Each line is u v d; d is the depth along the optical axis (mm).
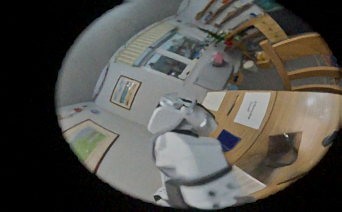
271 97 205
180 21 958
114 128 548
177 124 55
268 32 594
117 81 811
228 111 344
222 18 871
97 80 612
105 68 661
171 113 56
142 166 273
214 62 1215
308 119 68
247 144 190
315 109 56
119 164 154
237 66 1610
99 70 557
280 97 175
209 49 1330
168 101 67
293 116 115
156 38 879
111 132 447
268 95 217
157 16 564
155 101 1104
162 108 54
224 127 323
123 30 374
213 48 1360
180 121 57
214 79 1305
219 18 896
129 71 884
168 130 52
